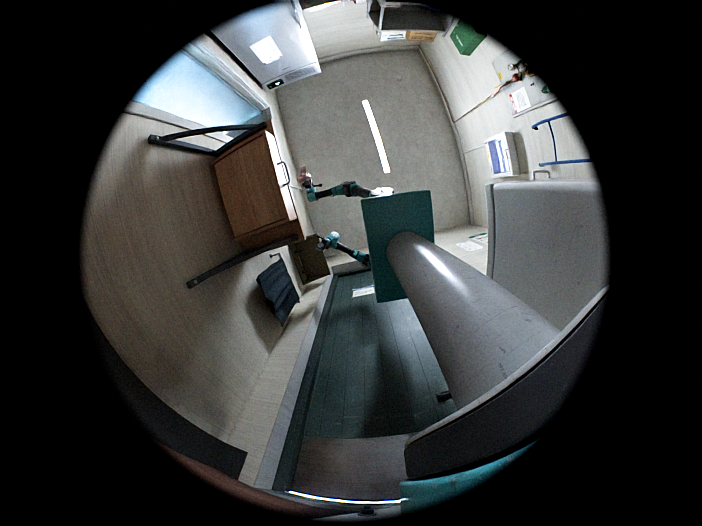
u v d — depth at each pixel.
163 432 0.146
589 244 0.162
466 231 1.918
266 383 0.630
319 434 0.463
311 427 0.500
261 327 0.846
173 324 0.365
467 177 1.866
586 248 0.173
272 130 0.642
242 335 0.684
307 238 1.521
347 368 0.807
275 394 0.566
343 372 0.786
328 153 2.036
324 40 1.045
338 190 1.223
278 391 0.582
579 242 0.197
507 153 1.024
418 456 0.063
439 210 2.186
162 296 0.352
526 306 0.130
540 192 0.311
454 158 1.895
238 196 0.675
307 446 0.410
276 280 1.012
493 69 0.588
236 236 0.745
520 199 0.415
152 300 0.311
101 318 0.133
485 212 1.741
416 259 0.379
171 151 0.397
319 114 1.832
